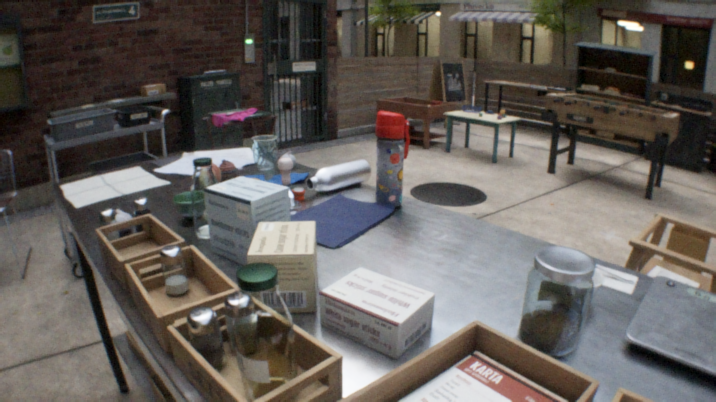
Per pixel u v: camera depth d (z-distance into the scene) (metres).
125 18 3.819
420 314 0.585
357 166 1.223
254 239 0.676
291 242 0.667
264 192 0.778
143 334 0.586
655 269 1.513
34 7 3.146
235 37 4.784
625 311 0.638
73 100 3.699
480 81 8.241
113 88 3.969
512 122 5.279
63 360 1.728
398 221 1.004
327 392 0.470
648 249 1.293
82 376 1.650
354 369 0.541
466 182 4.390
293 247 0.651
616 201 3.915
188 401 0.471
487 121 5.015
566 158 5.503
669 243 2.160
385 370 0.539
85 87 3.755
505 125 7.741
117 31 3.812
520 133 7.050
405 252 0.856
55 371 1.648
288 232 0.702
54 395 1.509
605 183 4.477
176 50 4.337
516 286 0.730
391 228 0.966
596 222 3.406
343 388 0.508
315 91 6.120
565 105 4.428
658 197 4.065
